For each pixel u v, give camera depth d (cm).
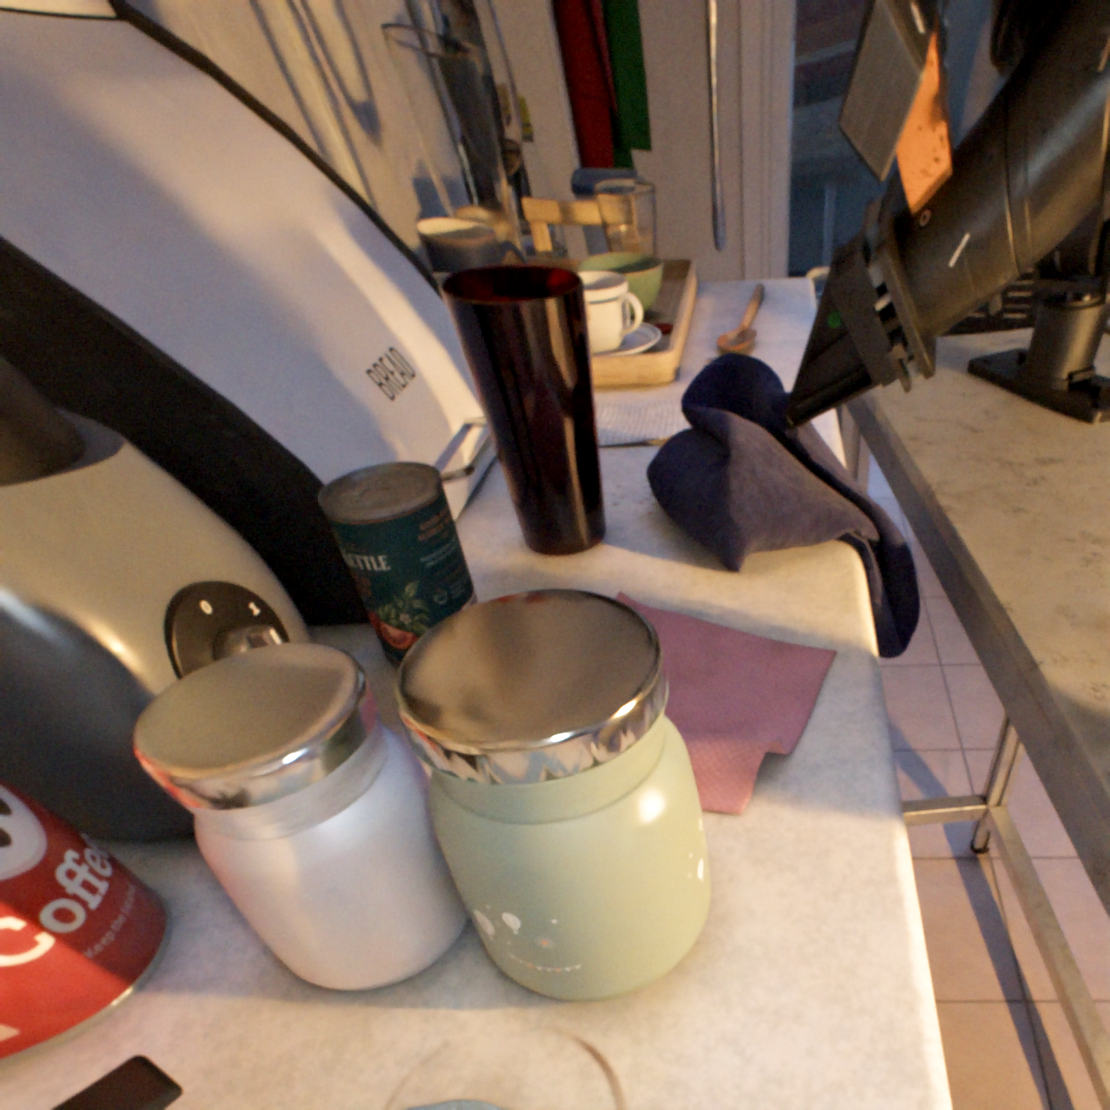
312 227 55.4
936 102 40.0
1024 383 72.8
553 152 215.7
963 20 392.6
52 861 28.8
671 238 275.0
